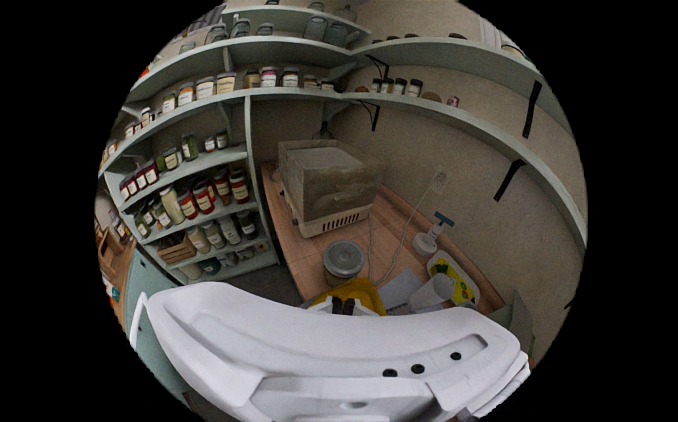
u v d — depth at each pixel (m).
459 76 0.201
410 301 0.327
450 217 0.463
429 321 0.058
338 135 0.949
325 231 0.467
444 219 0.395
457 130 0.330
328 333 0.052
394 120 0.543
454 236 0.460
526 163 0.105
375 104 0.535
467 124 0.207
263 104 0.619
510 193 0.226
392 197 0.691
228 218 0.714
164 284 0.399
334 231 0.499
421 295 0.285
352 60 0.444
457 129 0.328
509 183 0.222
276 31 0.240
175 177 0.328
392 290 0.355
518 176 0.184
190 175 0.578
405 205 0.634
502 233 0.272
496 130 0.138
